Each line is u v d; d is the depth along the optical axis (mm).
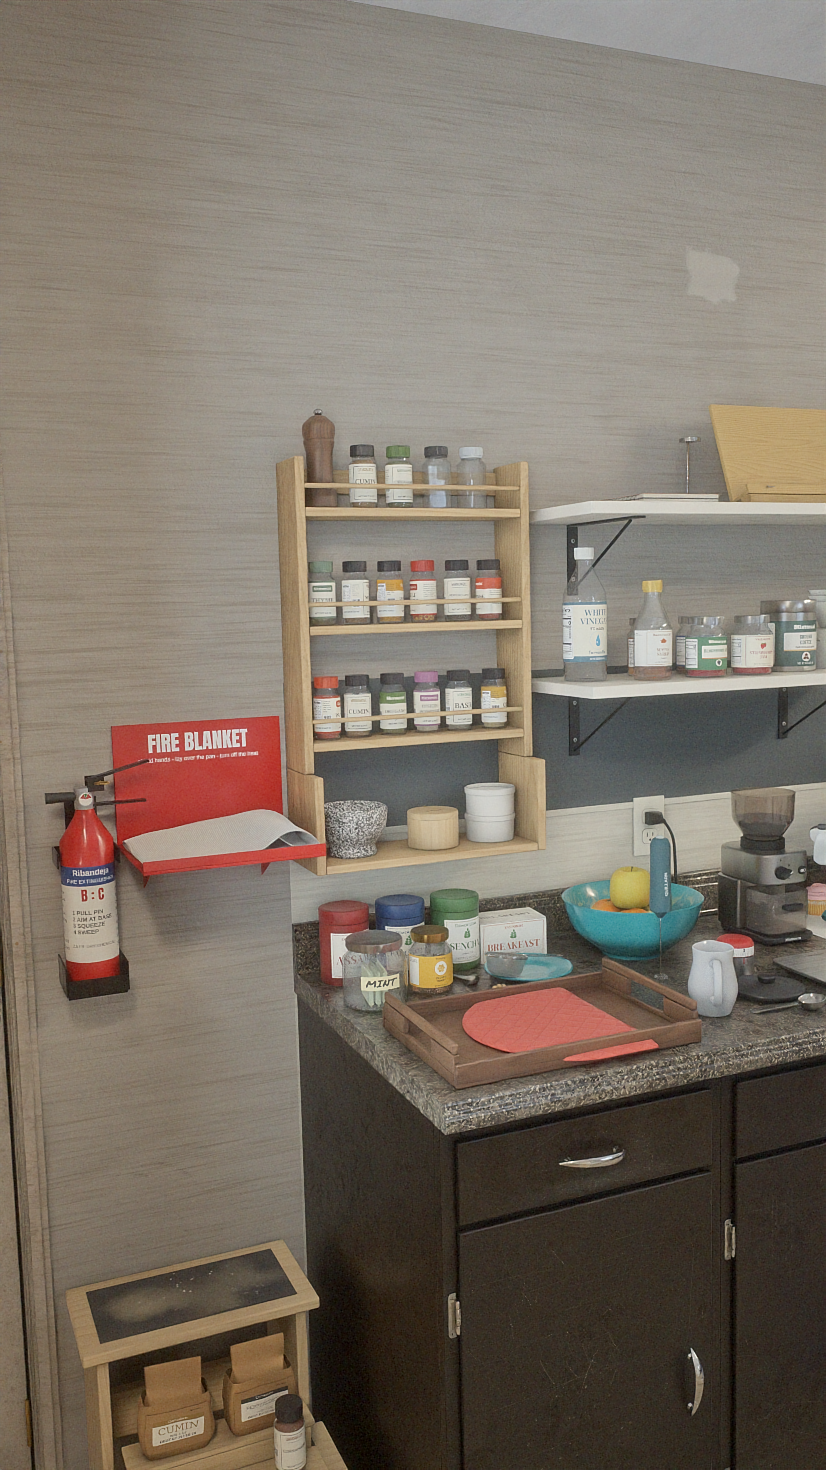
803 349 2400
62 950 1940
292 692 1997
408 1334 1704
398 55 2024
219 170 1926
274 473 2005
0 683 1854
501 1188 1585
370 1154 1802
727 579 2378
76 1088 1969
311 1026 2036
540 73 2127
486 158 2101
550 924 2267
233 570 1993
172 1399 1758
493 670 2108
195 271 1926
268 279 1972
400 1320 1730
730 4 2029
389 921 2028
